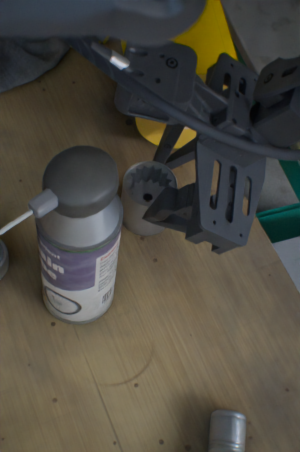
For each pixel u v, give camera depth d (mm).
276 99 441
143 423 507
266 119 443
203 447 502
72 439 496
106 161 411
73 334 537
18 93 654
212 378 529
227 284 572
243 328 553
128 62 419
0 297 547
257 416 518
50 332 536
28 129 633
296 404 525
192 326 550
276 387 530
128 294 559
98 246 433
